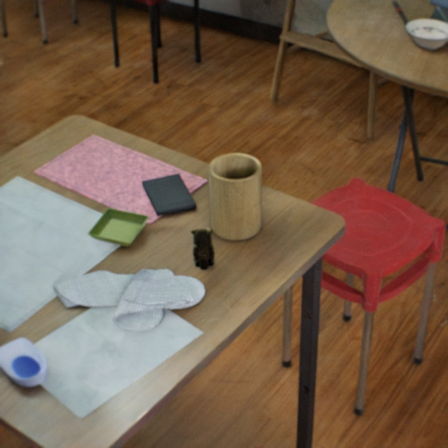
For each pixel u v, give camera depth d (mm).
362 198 2185
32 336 1381
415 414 2239
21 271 1509
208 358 1364
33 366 1316
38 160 1799
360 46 2247
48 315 1422
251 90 3622
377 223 2103
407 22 2369
